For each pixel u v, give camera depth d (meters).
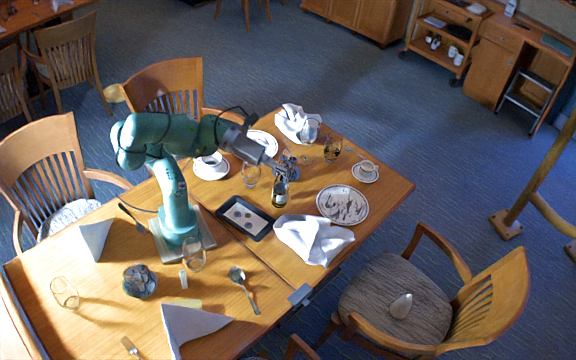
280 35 4.253
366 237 1.446
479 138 3.291
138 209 1.402
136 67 3.500
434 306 1.528
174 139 1.012
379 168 1.718
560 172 3.105
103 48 3.732
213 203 1.474
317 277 1.294
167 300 1.167
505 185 2.875
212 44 3.945
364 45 4.325
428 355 1.286
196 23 4.300
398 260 1.689
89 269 1.199
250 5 4.845
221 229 1.393
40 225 1.620
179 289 1.201
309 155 1.727
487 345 1.889
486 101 3.685
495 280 1.322
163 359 1.027
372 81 3.742
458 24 3.914
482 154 3.127
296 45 4.111
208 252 1.317
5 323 0.895
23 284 1.108
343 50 4.157
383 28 4.142
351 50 4.183
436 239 1.596
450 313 1.516
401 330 1.440
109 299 1.135
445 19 3.982
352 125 3.180
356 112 3.321
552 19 3.161
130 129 0.934
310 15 4.794
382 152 2.978
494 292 1.289
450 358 1.831
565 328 1.964
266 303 1.205
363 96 3.521
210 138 1.084
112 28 4.086
